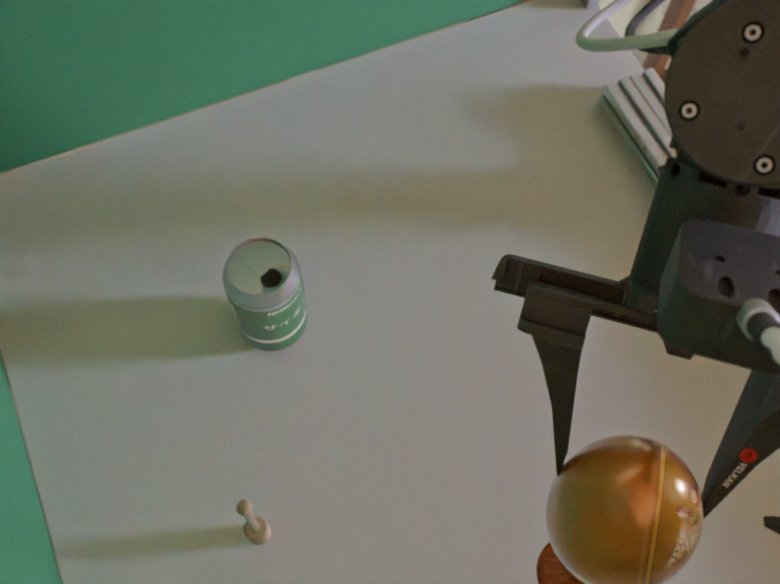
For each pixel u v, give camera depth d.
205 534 0.738
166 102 0.898
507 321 0.826
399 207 0.879
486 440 0.776
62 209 0.872
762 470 0.767
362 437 0.776
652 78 0.915
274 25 0.866
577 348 0.363
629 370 0.806
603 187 0.892
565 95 0.942
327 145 0.910
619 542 0.368
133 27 0.794
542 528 0.743
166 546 0.733
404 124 0.923
